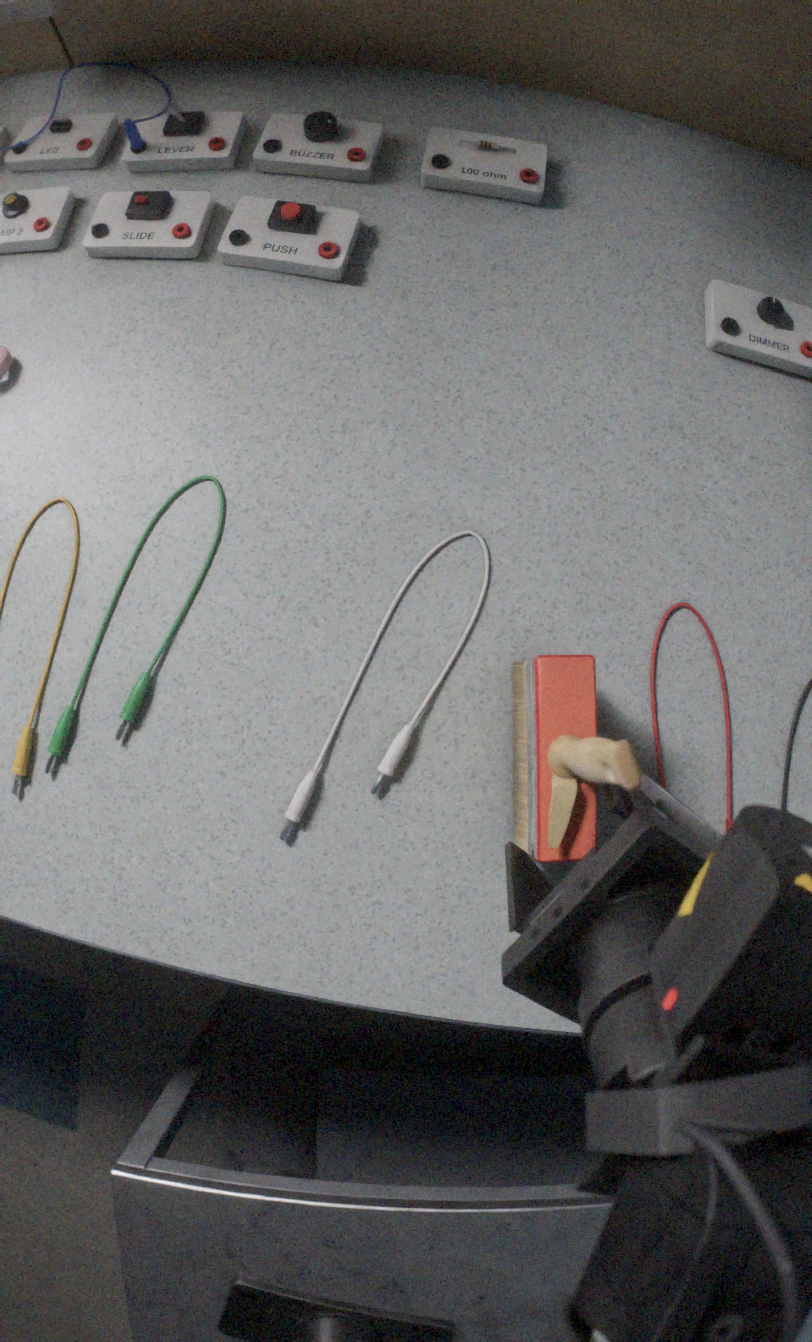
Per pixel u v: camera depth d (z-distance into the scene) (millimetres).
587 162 485
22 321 475
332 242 457
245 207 463
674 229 480
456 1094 851
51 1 377
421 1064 882
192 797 448
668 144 488
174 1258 473
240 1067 951
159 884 443
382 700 452
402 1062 886
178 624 456
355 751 450
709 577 458
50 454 466
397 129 488
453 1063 889
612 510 462
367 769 449
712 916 213
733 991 194
